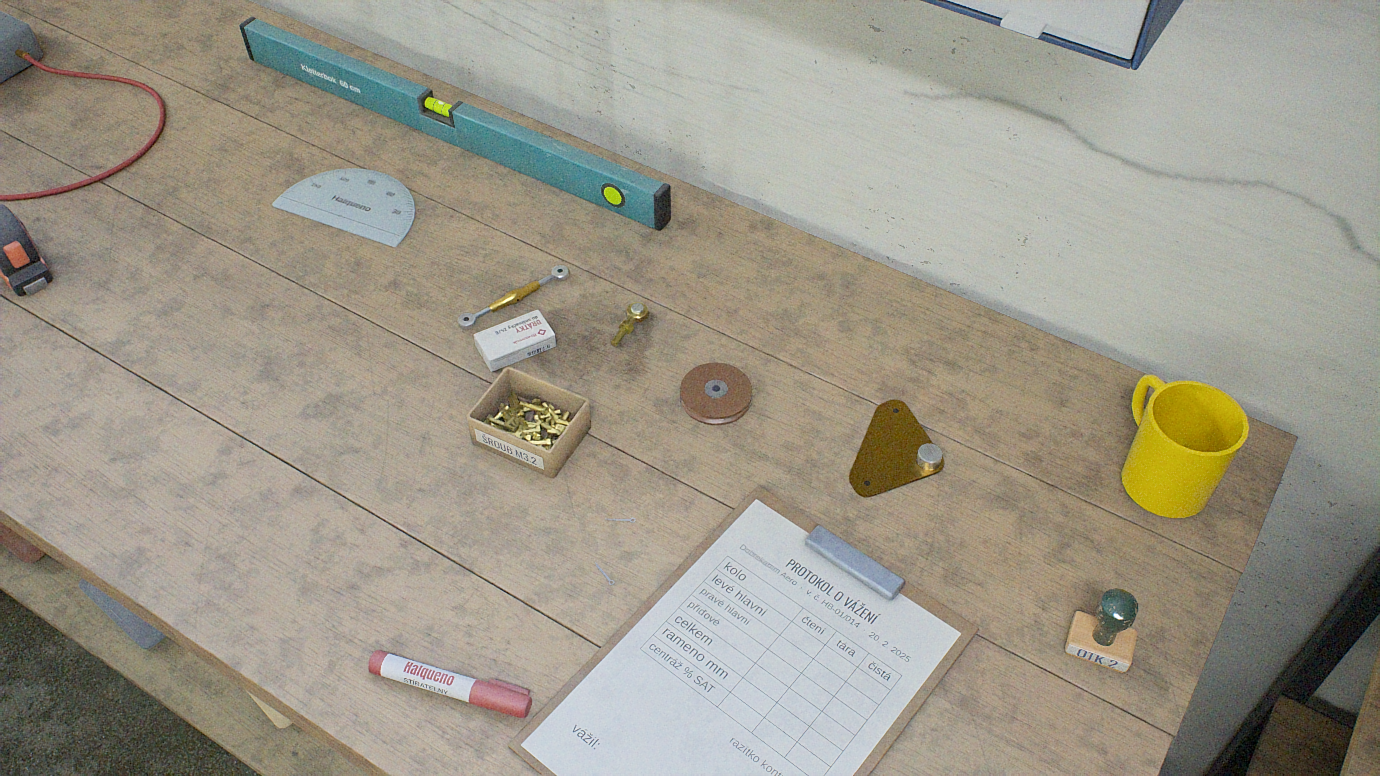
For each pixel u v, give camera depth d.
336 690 0.993
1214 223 1.084
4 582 1.905
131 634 1.811
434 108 1.412
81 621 1.861
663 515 1.100
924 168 1.221
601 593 1.049
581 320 1.254
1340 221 1.018
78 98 1.494
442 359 1.221
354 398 1.189
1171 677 0.998
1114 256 1.165
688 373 1.191
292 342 1.236
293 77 1.516
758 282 1.288
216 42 1.567
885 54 1.157
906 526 1.092
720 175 1.388
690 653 1.008
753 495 1.109
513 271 1.300
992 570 1.063
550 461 1.106
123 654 1.825
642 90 1.367
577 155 1.343
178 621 1.034
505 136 1.370
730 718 0.971
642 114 1.393
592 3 1.322
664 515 1.100
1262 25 0.948
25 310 1.272
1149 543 1.080
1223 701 1.510
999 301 1.282
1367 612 1.251
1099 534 1.086
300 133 1.449
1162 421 1.106
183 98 1.493
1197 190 1.071
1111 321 1.218
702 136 1.363
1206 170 1.054
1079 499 1.110
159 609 1.041
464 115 1.388
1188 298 1.150
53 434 1.162
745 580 1.052
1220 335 1.158
